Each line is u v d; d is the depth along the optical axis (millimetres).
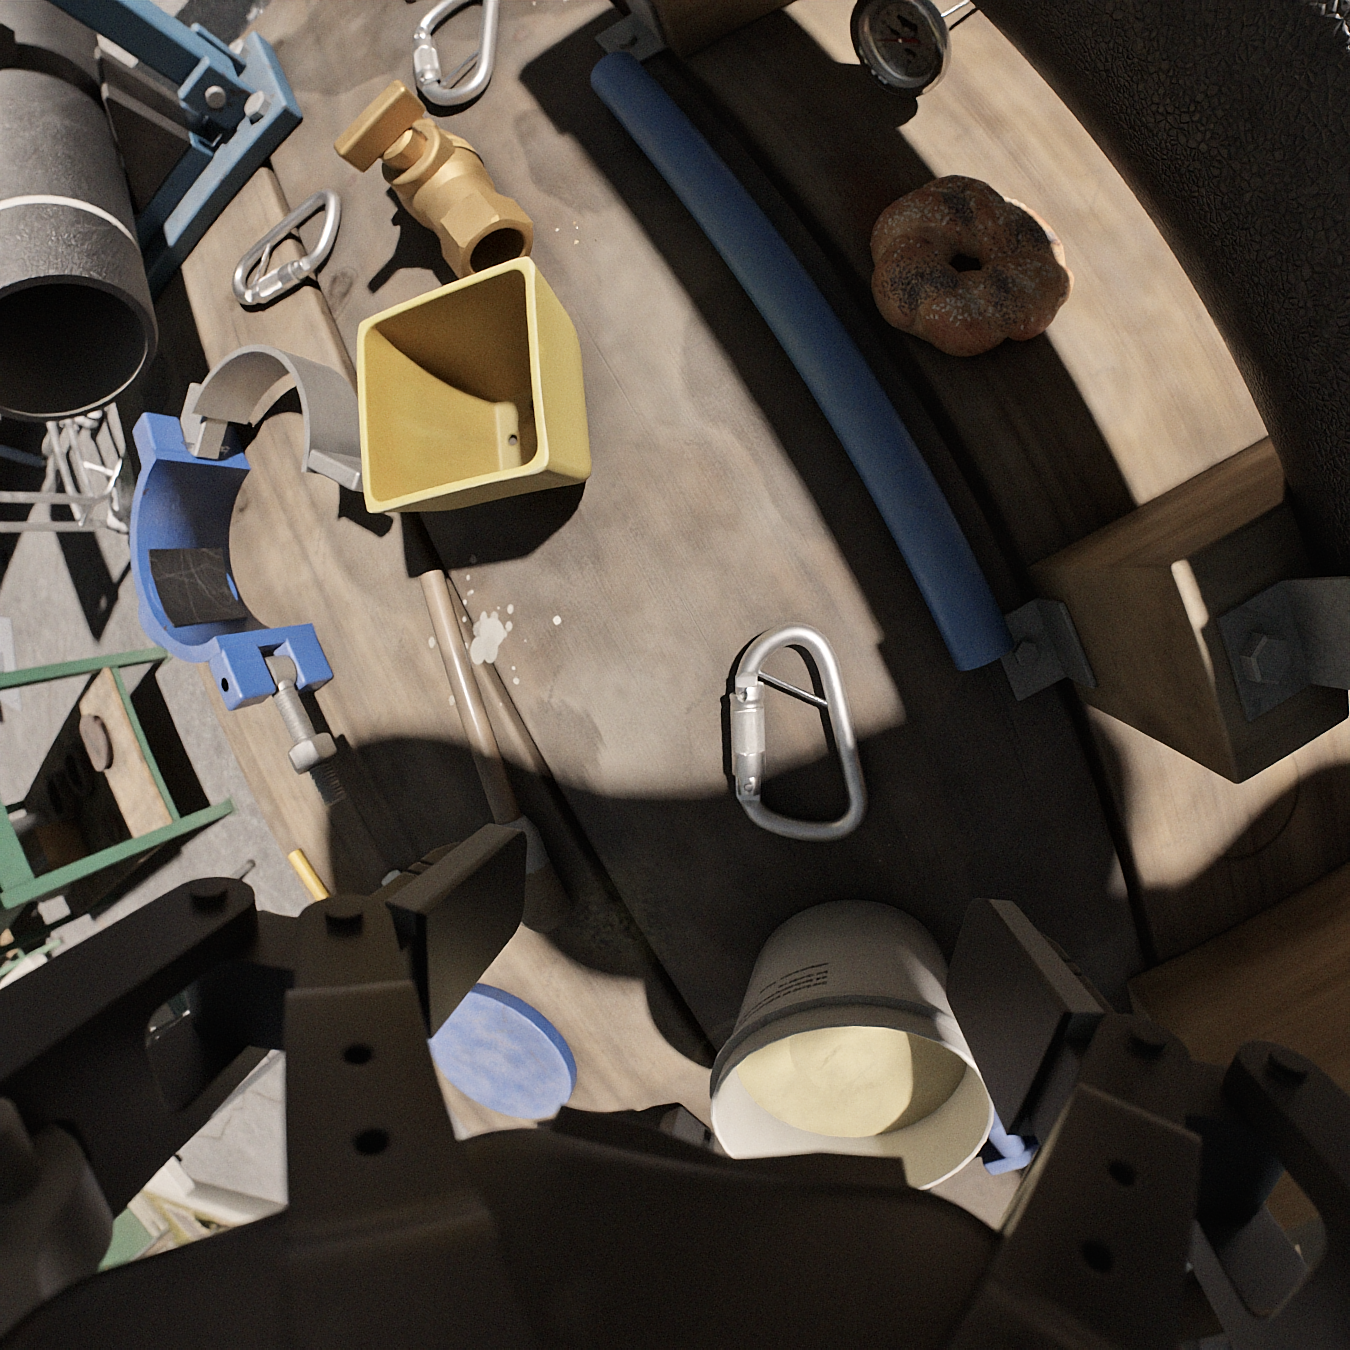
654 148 224
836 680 261
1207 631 121
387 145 208
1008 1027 70
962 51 192
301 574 349
